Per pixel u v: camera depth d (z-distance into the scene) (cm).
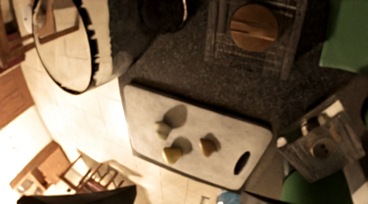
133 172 258.4
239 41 16.7
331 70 17.5
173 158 34.8
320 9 14.7
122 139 214.7
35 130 333.4
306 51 18.0
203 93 27.5
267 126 25.5
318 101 20.3
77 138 290.4
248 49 16.8
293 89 21.3
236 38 16.7
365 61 14.1
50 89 240.6
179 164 38.6
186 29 23.0
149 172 234.9
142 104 32.7
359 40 13.5
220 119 27.5
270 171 30.7
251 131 26.3
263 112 25.0
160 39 25.4
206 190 204.3
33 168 308.4
